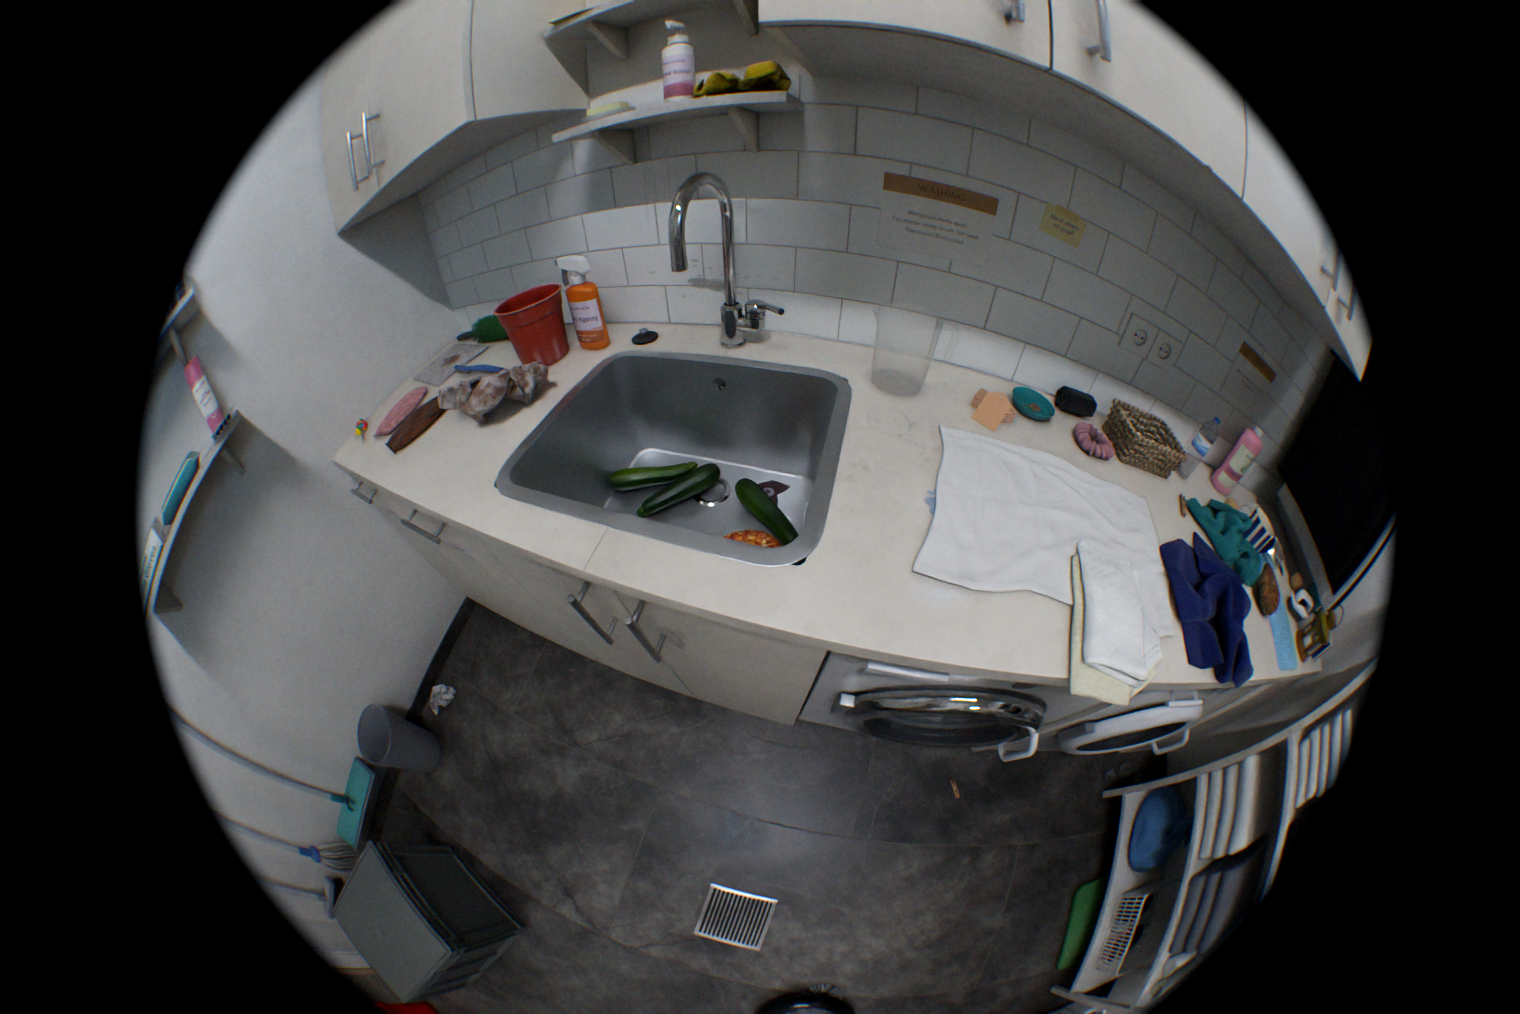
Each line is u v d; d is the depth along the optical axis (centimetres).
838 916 69.0
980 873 72.1
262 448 35.9
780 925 67.7
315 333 44.8
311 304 39.7
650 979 50.7
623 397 81.4
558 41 25.0
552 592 63.8
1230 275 26.0
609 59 34.7
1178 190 20.6
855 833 87.0
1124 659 30.3
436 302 84.5
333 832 35.8
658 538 46.0
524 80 27.0
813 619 39.7
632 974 51.1
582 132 40.1
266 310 24.7
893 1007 40.9
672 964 56.1
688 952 59.9
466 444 59.2
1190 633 32.6
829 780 98.5
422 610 104.2
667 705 113.6
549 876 71.3
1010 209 45.5
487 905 53.1
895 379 68.8
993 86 23.0
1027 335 62.7
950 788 93.2
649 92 41.6
